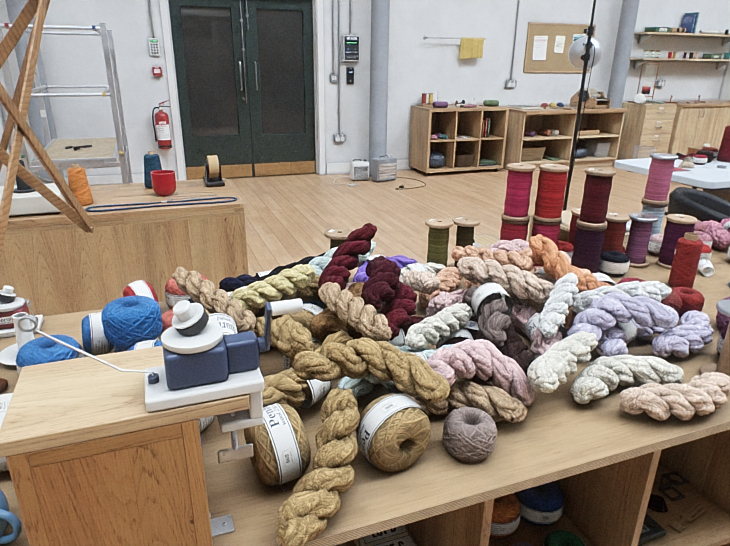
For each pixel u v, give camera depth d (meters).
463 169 7.156
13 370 1.088
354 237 1.220
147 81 6.008
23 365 1.000
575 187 6.527
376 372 0.848
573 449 0.886
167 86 6.093
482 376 0.953
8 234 2.229
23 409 0.583
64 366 0.664
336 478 0.734
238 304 0.982
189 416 0.595
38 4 0.729
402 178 6.902
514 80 7.510
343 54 6.584
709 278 1.594
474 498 0.795
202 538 0.655
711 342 1.230
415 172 7.277
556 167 1.534
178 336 0.587
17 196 2.230
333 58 6.592
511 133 7.361
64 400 0.599
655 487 1.356
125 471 0.590
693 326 1.163
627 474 1.075
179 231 2.463
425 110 6.807
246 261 2.620
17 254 2.265
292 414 0.789
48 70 5.659
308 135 6.922
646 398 0.931
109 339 1.047
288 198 5.855
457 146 7.588
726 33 8.293
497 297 1.135
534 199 5.939
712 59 8.341
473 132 7.206
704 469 1.323
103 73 5.838
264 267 3.925
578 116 3.829
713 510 1.288
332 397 0.801
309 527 0.679
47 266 2.321
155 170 2.751
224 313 0.978
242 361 0.619
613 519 1.125
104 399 0.601
